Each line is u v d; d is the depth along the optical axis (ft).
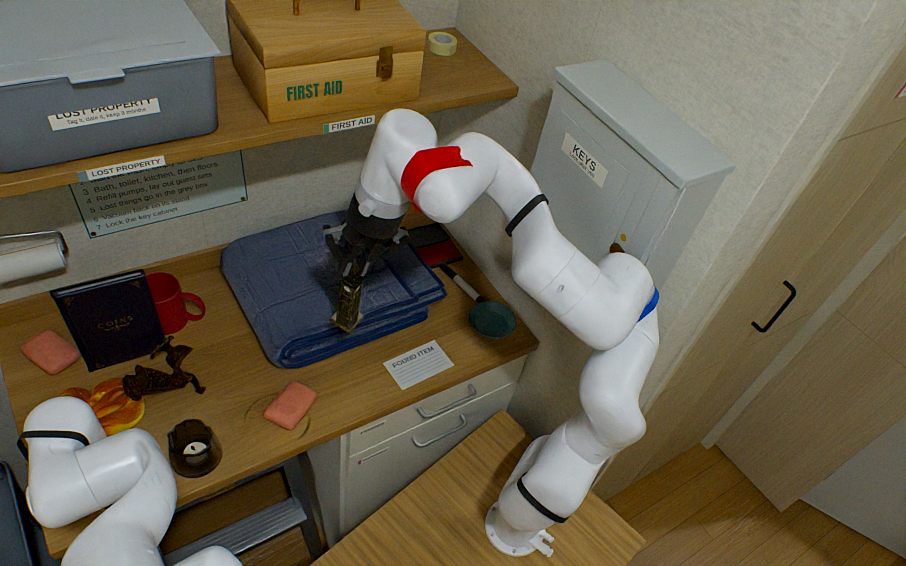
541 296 2.610
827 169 3.350
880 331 5.644
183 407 3.801
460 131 4.599
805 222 3.798
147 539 2.077
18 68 2.429
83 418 2.467
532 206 2.661
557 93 3.129
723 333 4.612
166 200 3.961
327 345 4.122
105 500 2.380
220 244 4.463
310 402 3.900
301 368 4.128
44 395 3.684
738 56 2.636
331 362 4.201
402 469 5.033
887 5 2.206
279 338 3.882
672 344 3.738
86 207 3.697
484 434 4.772
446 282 4.854
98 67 2.524
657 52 2.964
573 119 3.096
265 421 3.843
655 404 5.031
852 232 4.587
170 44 2.719
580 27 3.309
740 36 2.600
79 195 3.621
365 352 4.302
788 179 2.872
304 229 4.458
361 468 4.587
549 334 4.514
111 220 3.848
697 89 2.853
